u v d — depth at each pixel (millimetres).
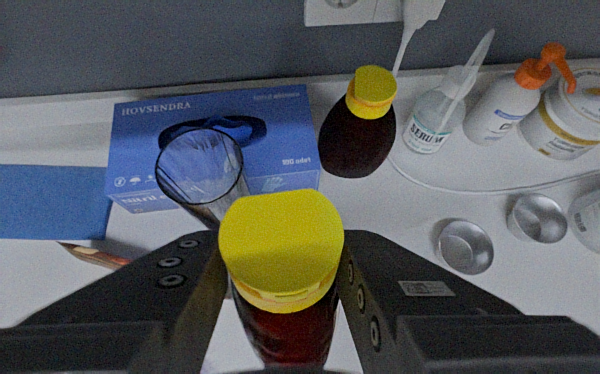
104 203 420
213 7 345
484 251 390
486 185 448
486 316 64
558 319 64
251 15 359
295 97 416
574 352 54
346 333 371
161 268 97
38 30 347
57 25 344
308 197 123
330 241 113
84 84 424
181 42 381
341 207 431
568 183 452
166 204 407
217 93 416
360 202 434
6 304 375
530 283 397
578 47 460
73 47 371
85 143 460
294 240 113
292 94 418
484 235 388
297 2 351
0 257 395
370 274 95
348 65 446
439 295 84
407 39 373
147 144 385
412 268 100
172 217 420
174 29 364
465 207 435
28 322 71
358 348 97
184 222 418
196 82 444
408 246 412
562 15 405
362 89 295
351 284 107
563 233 391
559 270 404
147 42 376
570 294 393
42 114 444
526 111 395
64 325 59
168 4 336
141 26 356
